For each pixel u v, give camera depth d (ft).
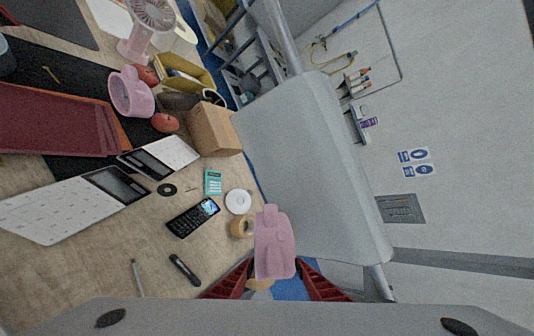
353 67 5.869
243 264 0.459
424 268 6.666
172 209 1.294
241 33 7.774
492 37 4.148
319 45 6.220
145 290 1.015
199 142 1.592
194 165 1.588
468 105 4.707
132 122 1.238
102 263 0.903
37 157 0.832
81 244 0.863
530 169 4.469
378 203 6.801
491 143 4.696
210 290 0.294
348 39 5.700
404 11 4.806
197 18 6.020
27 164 0.801
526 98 4.158
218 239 1.554
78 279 0.820
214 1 7.095
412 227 6.439
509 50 4.076
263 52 5.365
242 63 8.247
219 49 6.629
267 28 5.750
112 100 1.147
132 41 1.264
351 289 8.155
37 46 0.946
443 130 5.138
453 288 6.333
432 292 6.785
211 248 1.467
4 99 0.746
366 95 5.884
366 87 5.568
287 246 0.529
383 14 5.056
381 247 0.923
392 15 4.960
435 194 5.737
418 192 5.983
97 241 0.913
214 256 1.467
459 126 4.928
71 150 0.877
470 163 5.045
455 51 4.531
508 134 4.485
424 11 4.606
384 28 5.139
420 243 6.462
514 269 1.036
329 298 0.263
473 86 4.552
